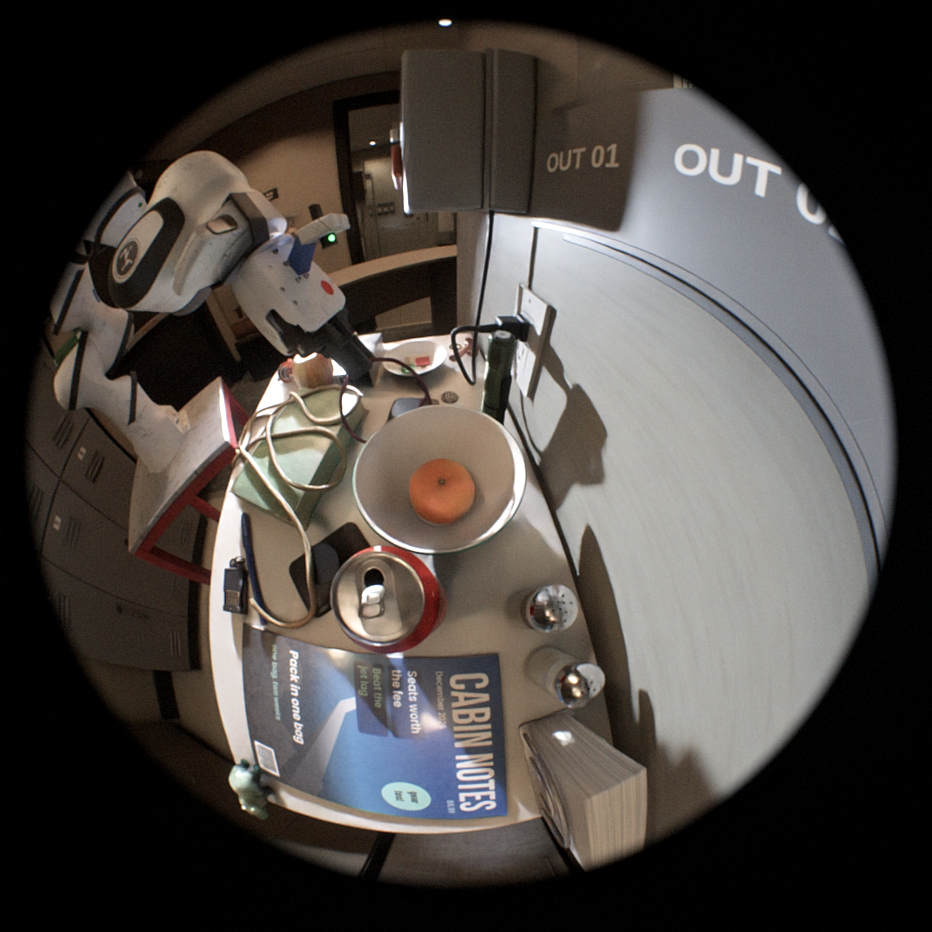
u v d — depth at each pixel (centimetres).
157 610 33.9
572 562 22.4
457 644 17.5
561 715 11.9
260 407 35.6
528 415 29.3
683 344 7.8
